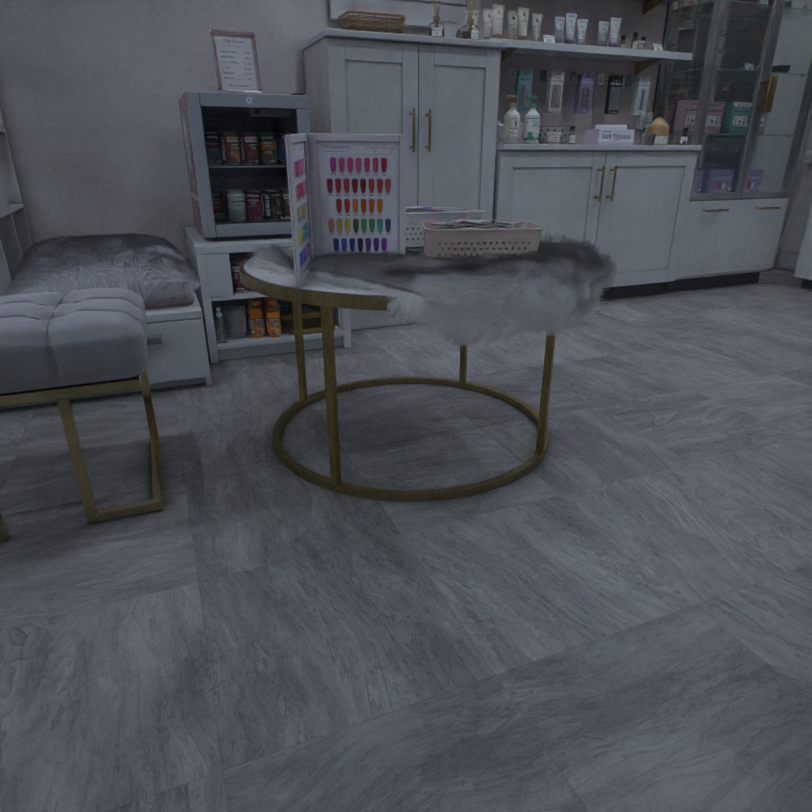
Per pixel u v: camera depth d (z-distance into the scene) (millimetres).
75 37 2347
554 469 1569
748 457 1631
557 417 1876
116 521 1346
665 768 808
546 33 3015
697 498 1438
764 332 2764
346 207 1420
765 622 1059
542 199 2931
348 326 2512
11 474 1542
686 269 3473
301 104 2205
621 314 3068
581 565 1204
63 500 1427
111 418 1866
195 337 2036
